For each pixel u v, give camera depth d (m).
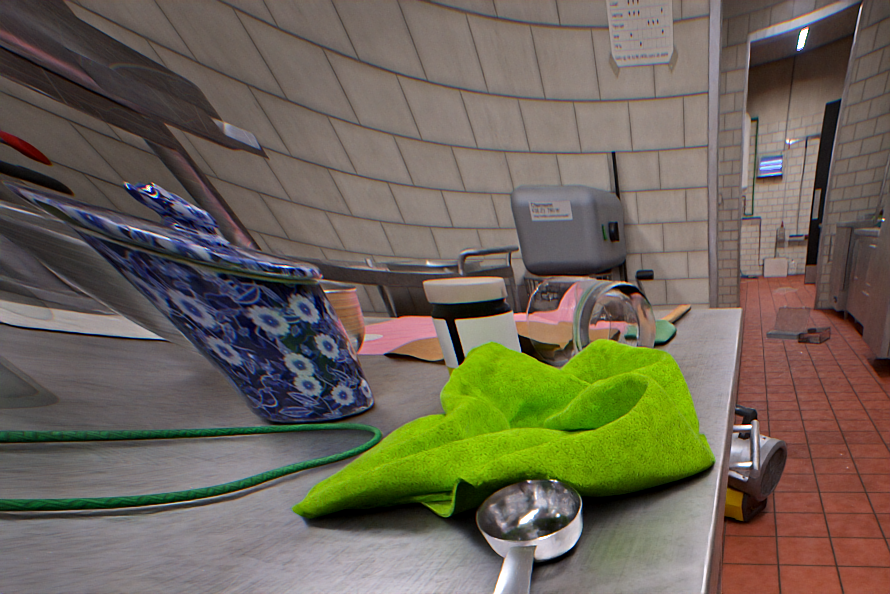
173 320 0.356
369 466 0.269
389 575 0.211
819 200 8.494
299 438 0.361
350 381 0.391
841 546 1.863
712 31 1.819
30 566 0.222
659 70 1.867
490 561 0.217
